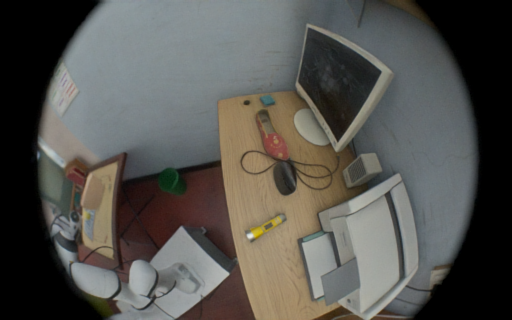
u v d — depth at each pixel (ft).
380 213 0.773
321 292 0.834
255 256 1.127
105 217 1.451
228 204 1.380
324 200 1.387
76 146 1.350
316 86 1.386
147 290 0.668
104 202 1.602
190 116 2.389
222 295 2.398
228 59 1.648
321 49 1.037
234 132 1.821
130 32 0.666
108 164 2.040
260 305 0.842
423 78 0.386
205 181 4.024
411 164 0.766
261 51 1.634
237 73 1.896
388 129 1.028
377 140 1.231
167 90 1.753
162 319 0.916
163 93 1.767
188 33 1.117
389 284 0.419
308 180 1.503
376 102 0.717
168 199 3.694
